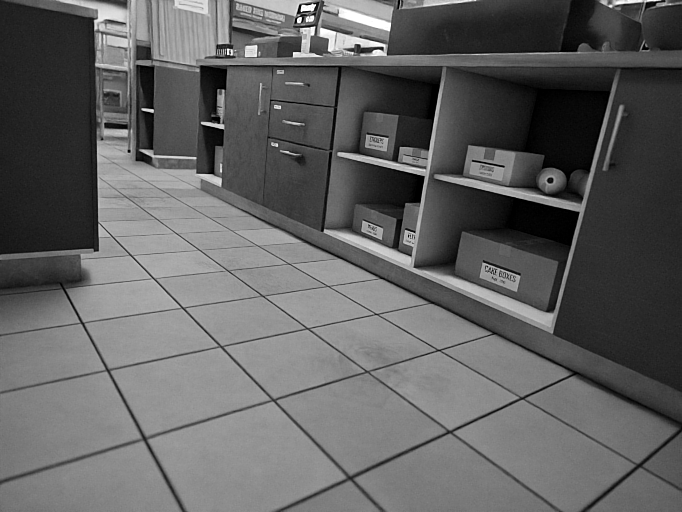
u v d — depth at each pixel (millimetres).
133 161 4702
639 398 1378
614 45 1698
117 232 2368
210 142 3650
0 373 1150
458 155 1945
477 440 1122
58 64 1512
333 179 2379
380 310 1809
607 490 1014
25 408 1041
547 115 2117
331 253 2467
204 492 878
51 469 887
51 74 1509
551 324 1526
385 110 2452
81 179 1644
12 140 1497
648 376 1301
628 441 1189
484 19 1711
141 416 1061
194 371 1259
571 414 1276
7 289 1600
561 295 1493
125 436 995
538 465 1062
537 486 998
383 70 2193
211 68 3498
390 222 2223
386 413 1181
